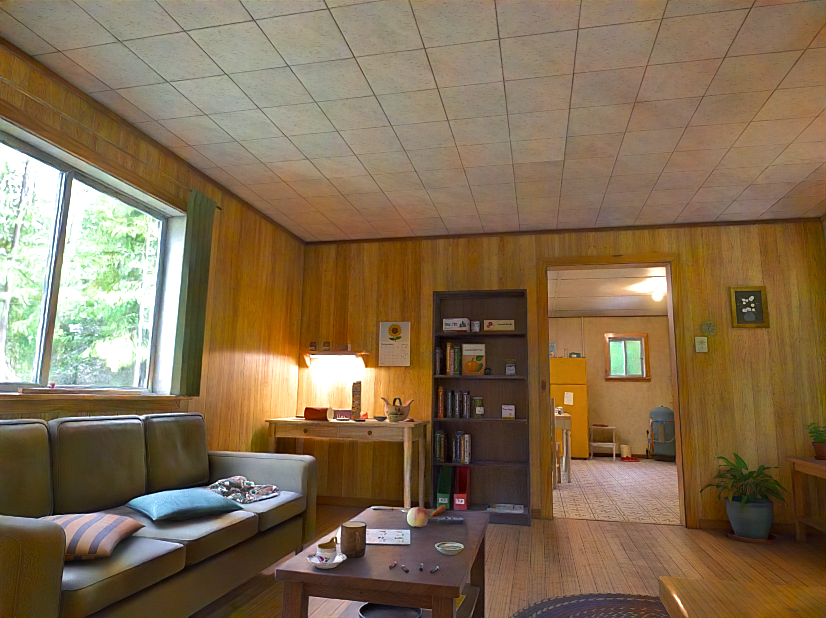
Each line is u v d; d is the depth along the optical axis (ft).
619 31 6.952
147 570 5.605
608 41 7.153
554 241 15.199
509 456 14.436
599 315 30.621
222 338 12.379
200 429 9.927
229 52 7.531
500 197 12.842
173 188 10.788
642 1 6.413
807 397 13.180
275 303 14.942
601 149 10.268
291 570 5.239
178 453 9.192
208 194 11.953
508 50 7.386
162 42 7.336
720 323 13.893
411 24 6.902
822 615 1.705
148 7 6.661
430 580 5.026
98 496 7.392
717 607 1.763
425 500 14.846
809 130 9.371
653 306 27.363
